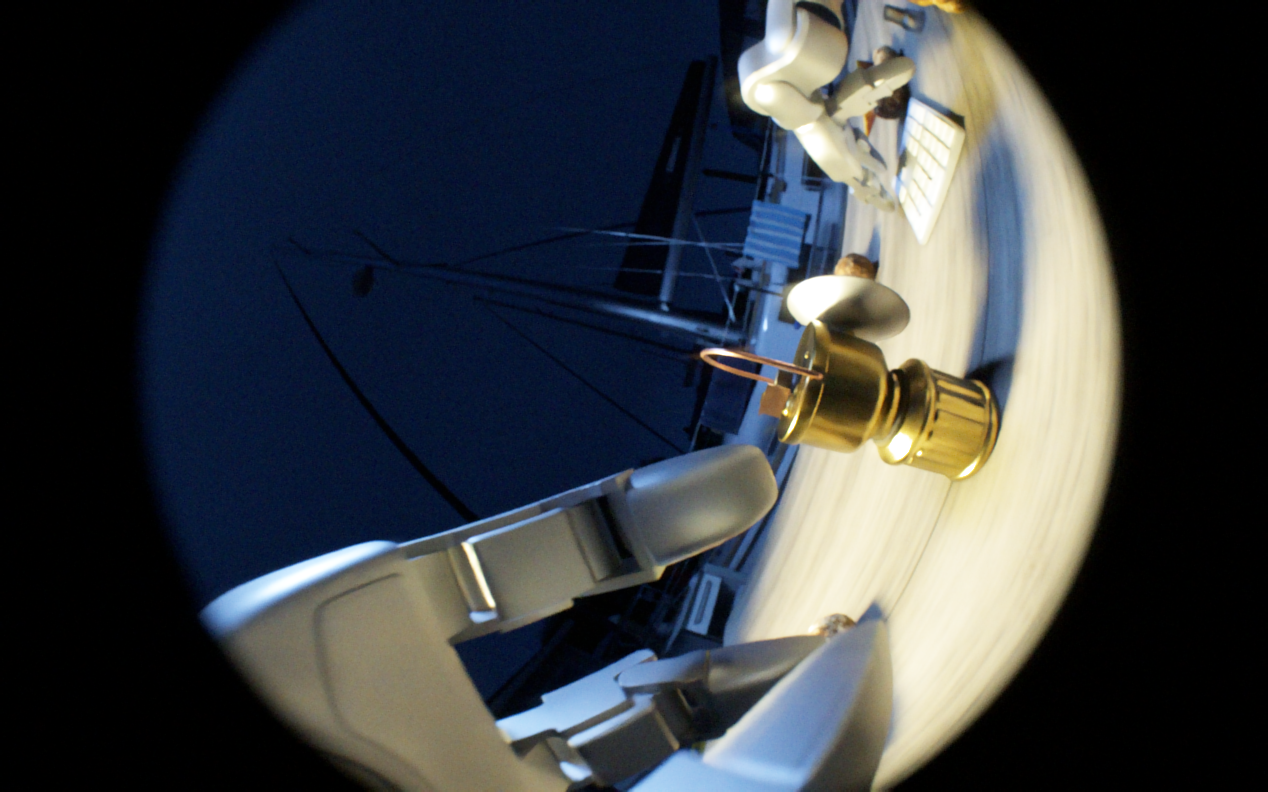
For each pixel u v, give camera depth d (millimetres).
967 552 107
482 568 62
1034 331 94
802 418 150
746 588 597
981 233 146
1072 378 64
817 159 262
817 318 181
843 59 157
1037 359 90
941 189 194
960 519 124
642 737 55
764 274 2603
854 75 187
